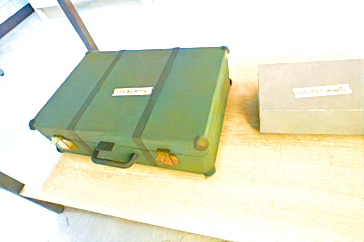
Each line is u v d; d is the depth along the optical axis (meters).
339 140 0.579
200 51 0.690
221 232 0.505
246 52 1.240
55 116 0.645
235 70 0.838
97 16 2.054
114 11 2.038
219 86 0.592
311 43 1.171
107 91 0.665
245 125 0.673
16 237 0.843
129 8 1.982
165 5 1.873
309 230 0.470
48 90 1.442
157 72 0.670
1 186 0.648
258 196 0.536
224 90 0.673
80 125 0.597
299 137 0.610
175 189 0.594
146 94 0.617
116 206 0.600
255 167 0.584
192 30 1.516
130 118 0.572
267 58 0.842
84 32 0.933
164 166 0.620
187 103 0.561
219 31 1.435
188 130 0.507
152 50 0.754
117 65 0.743
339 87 0.556
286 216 0.496
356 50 1.069
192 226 0.526
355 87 0.547
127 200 0.604
